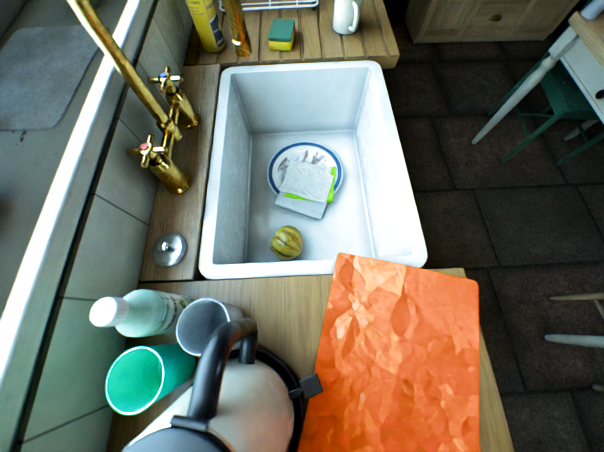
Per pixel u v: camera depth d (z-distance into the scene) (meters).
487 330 1.210
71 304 0.298
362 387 0.358
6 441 0.220
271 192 0.760
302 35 0.678
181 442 0.163
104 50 0.315
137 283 0.422
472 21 1.870
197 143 0.536
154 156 0.398
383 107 0.579
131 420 0.348
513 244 1.374
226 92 0.607
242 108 0.738
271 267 0.440
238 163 0.666
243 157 0.727
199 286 0.419
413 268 0.423
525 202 1.472
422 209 1.465
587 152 1.604
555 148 1.620
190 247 0.446
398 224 0.506
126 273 0.396
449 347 0.376
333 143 0.827
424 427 0.339
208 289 0.417
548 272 1.311
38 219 0.284
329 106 0.749
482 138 1.658
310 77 0.656
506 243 1.377
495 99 1.793
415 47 2.029
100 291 0.343
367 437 0.336
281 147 0.825
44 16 0.445
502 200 1.479
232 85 0.645
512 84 1.850
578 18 0.938
